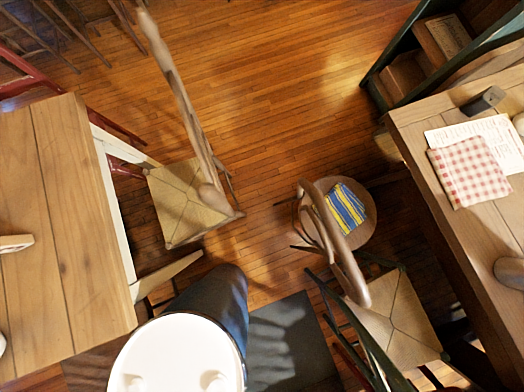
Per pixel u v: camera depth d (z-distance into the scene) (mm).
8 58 578
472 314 799
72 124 498
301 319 1093
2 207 458
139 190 1226
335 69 1396
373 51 1426
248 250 1164
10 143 488
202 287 664
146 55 1401
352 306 699
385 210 1213
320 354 1062
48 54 1404
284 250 1165
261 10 1487
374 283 713
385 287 711
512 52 691
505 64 799
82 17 1292
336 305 1112
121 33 1441
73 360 665
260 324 1087
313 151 1281
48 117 501
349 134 1305
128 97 1345
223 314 533
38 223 452
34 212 457
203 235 1139
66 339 409
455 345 1004
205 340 462
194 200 765
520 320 421
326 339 1080
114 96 1346
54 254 440
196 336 464
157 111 1327
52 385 1032
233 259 1154
